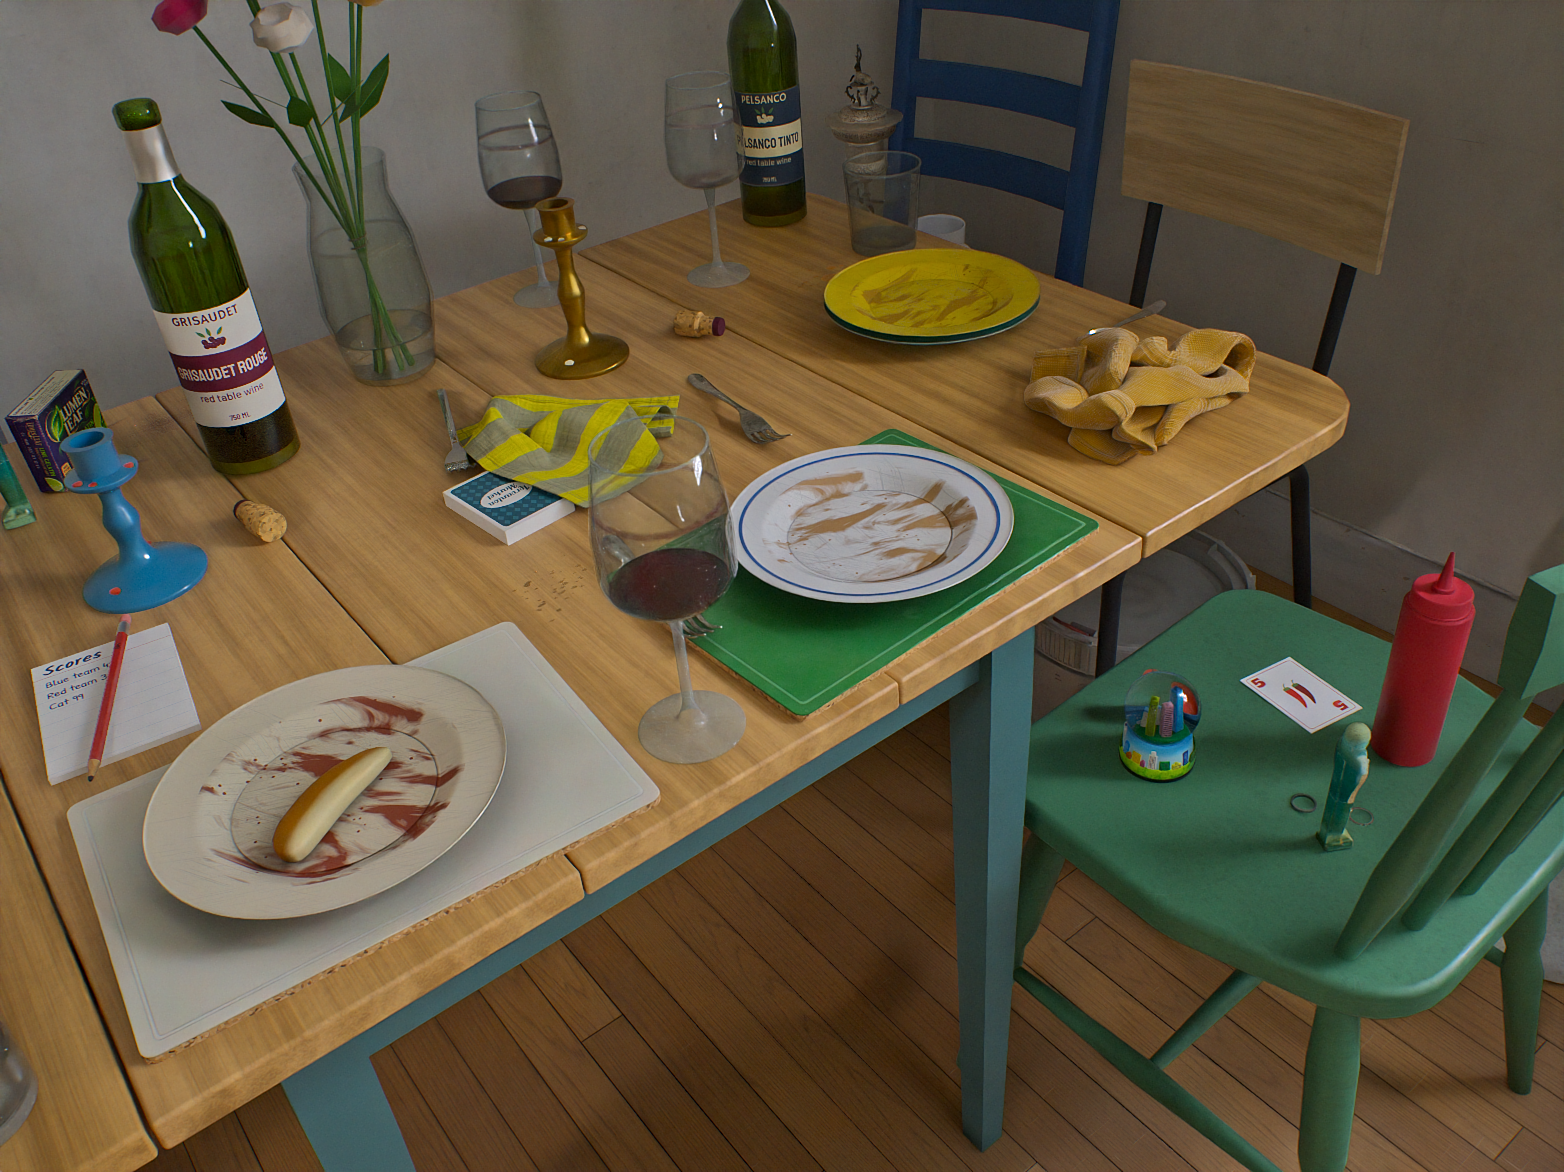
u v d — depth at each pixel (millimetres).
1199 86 1585
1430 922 1006
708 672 851
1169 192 1682
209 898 689
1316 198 1511
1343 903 1027
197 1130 629
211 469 1124
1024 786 1081
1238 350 1104
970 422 1091
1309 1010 1471
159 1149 1439
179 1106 619
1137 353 1072
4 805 799
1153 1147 1354
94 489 919
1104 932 1579
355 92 1107
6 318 1557
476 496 1029
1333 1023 1014
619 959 1601
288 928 694
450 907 701
